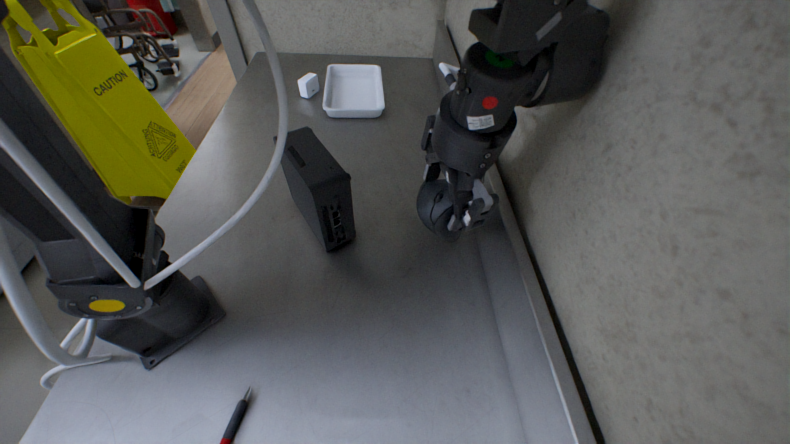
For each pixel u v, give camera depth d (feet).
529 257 1.215
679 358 0.608
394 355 1.197
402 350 1.210
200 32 8.696
